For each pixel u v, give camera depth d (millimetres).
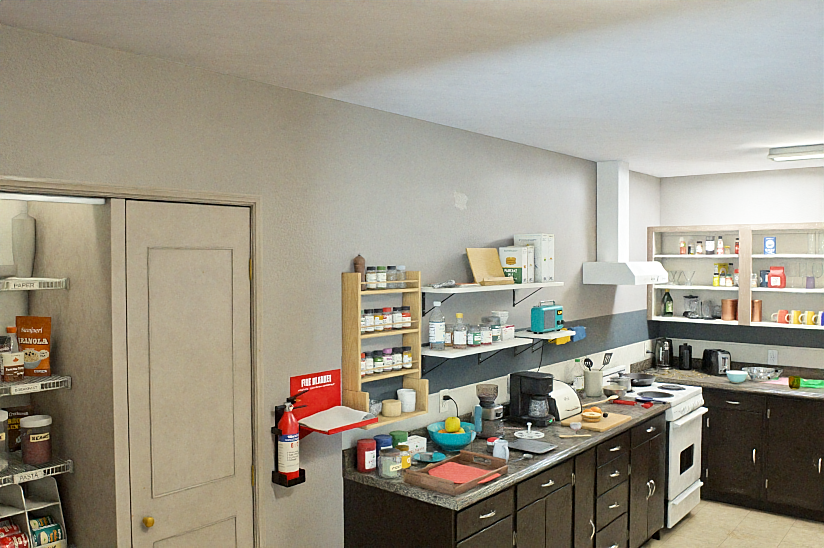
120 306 2246
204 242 2490
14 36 1975
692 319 5472
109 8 1848
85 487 2417
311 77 2609
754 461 4850
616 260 4849
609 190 4873
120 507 2247
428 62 2412
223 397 2558
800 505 4666
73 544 2491
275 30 2058
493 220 3925
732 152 4454
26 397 2719
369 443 2984
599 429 3654
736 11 1876
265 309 2702
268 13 1911
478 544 2774
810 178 5141
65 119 2097
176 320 2406
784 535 4443
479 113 3279
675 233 5800
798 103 3001
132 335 2280
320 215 2918
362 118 3104
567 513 3363
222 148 2540
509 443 3374
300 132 2827
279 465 2702
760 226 5116
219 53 2286
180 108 2404
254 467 2666
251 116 2638
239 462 2615
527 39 2151
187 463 2442
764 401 4817
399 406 3130
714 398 5042
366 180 3129
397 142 3288
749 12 1882
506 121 3472
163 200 2363
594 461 3608
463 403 3723
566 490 3350
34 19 1917
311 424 2752
